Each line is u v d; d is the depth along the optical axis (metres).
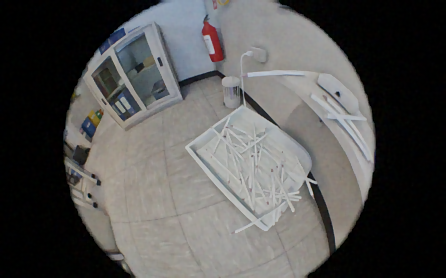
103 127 1.216
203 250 0.373
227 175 0.339
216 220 0.460
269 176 0.324
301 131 0.434
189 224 0.457
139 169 0.658
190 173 0.607
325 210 0.314
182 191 0.556
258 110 0.761
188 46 0.802
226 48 0.690
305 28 0.104
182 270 0.289
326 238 0.235
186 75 1.104
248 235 0.398
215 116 0.817
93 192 0.559
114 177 0.643
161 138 0.778
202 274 0.278
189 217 0.478
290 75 0.156
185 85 1.197
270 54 0.366
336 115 0.078
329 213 0.280
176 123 0.837
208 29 0.513
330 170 0.294
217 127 0.407
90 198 0.511
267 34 0.282
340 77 0.122
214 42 0.638
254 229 0.411
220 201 0.510
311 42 0.136
